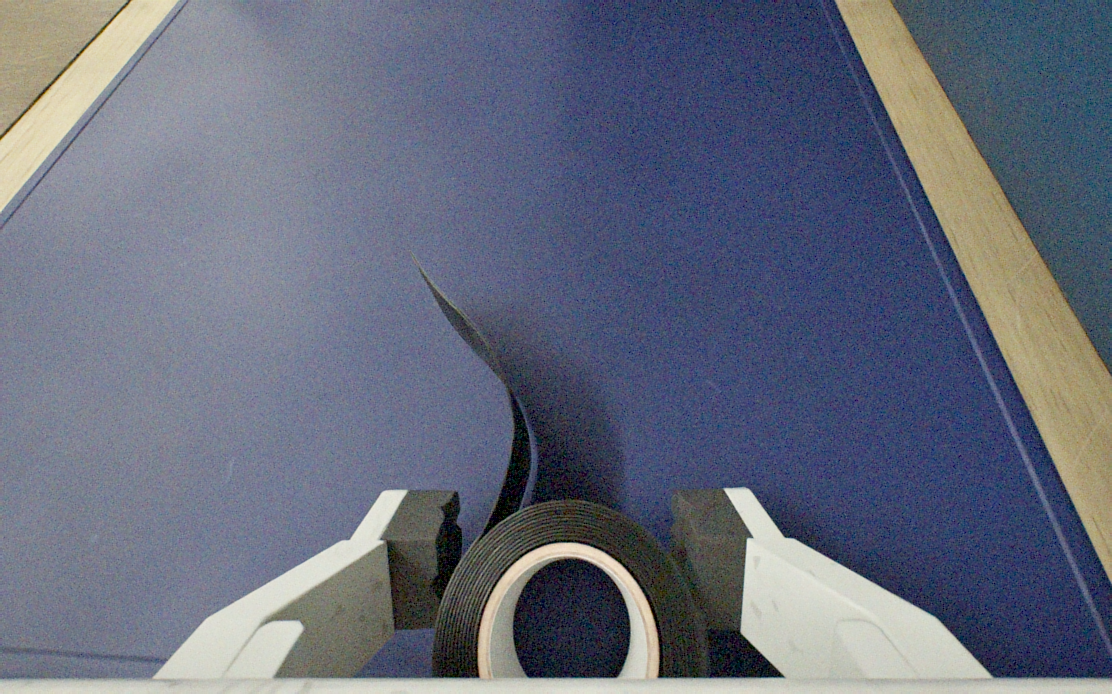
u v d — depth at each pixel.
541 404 0.120
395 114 0.181
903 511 0.103
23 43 0.223
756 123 0.168
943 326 0.125
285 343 0.133
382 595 0.076
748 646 0.092
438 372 0.126
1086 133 0.122
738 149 0.162
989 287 0.131
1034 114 0.136
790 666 0.070
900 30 0.193
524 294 0.137
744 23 0.200
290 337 0.133
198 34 0.219
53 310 0.143
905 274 0.133
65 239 0.157
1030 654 0.089
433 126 0.177
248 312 0.139
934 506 0.103
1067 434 0.110
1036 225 0.135
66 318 0.141
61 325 0.140
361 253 0.147
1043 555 0.097
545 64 0.192
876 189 0.150
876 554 0.099
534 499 0.108
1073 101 0.125
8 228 0.161
